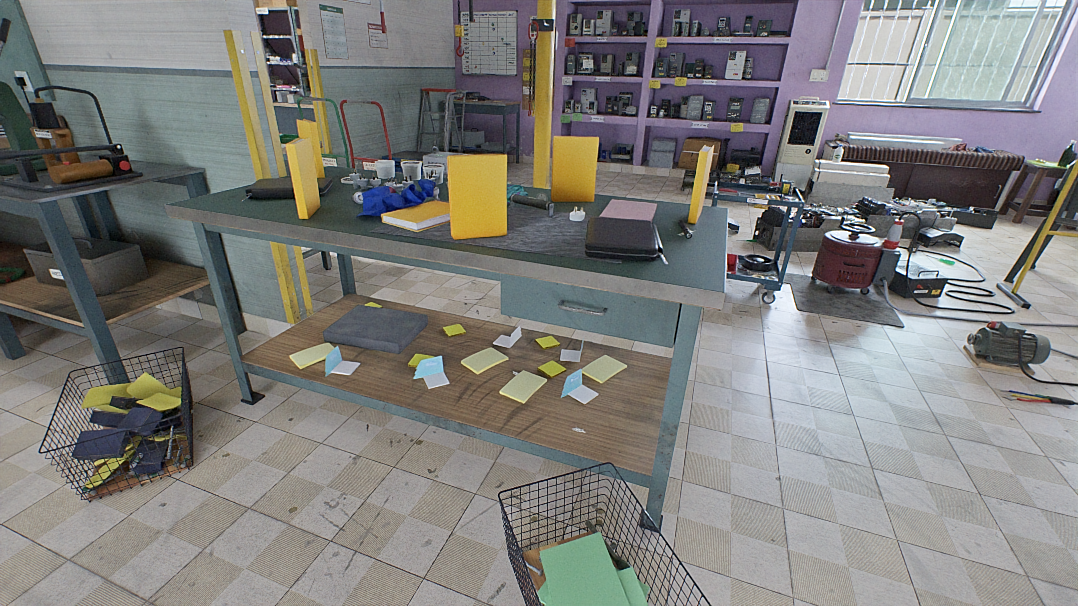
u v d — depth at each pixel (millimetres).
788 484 1608
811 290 3024
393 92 5472
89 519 1428
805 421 1900
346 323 2021
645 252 1172
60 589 1239
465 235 1305
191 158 2102
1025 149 4873
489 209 1296
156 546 1354
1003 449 1782
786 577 1312
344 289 2373
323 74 4491
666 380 1789
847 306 2828
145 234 2428
